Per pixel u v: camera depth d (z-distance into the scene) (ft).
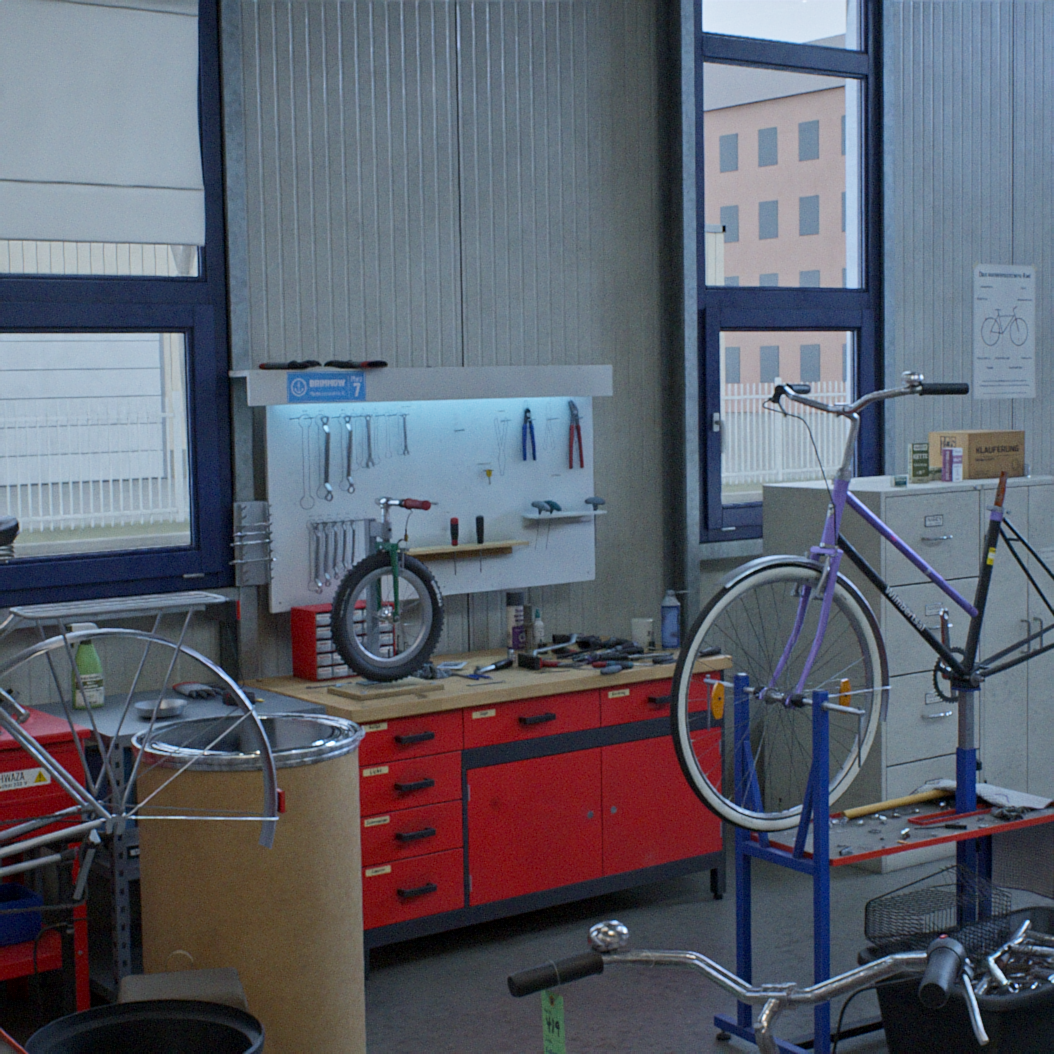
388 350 21.046
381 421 20.378
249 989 14.792
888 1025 15.554
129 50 18.502
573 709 19.454
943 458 22.892
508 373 20.886
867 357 25.052
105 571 18.688
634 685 19.934
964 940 16.324
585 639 21.775
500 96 21.776
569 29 22.323
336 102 20.475
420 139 21.155
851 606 15.940
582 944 19.341
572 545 22.052
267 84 19.960
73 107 18.199
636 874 20.093
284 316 20.235
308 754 14.817
